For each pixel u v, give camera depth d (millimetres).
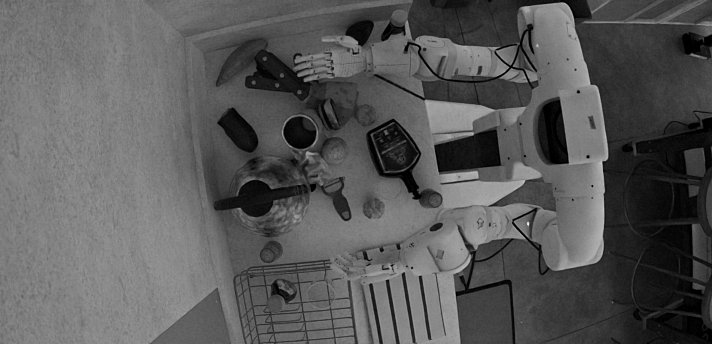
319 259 957
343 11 884
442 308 950
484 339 1780
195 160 869
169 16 752
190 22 809
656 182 1814
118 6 554
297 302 930
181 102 827
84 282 391
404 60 784
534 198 1816
